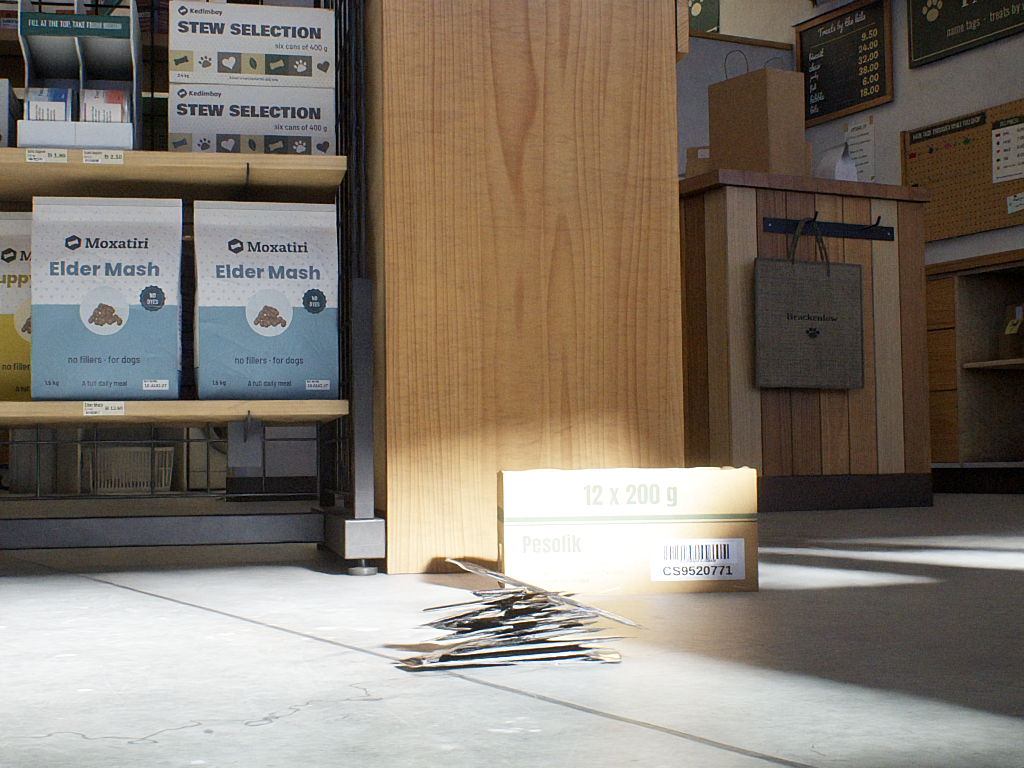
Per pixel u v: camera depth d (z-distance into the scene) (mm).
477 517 1996
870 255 4352
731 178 4119
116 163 1952
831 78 7441
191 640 1248
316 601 1592
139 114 2150
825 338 4199
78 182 2071
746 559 1634
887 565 2005
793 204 4233
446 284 2007
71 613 1497
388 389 1984
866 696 904
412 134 2010
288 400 1977
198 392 1998
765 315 4111
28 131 1940
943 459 5980
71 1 9759
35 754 757
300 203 2079
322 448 2595
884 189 4369
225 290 2004
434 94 2019
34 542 2175
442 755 739
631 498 1631
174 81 2060
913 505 4368
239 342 2002
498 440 2008
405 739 784
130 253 1983
